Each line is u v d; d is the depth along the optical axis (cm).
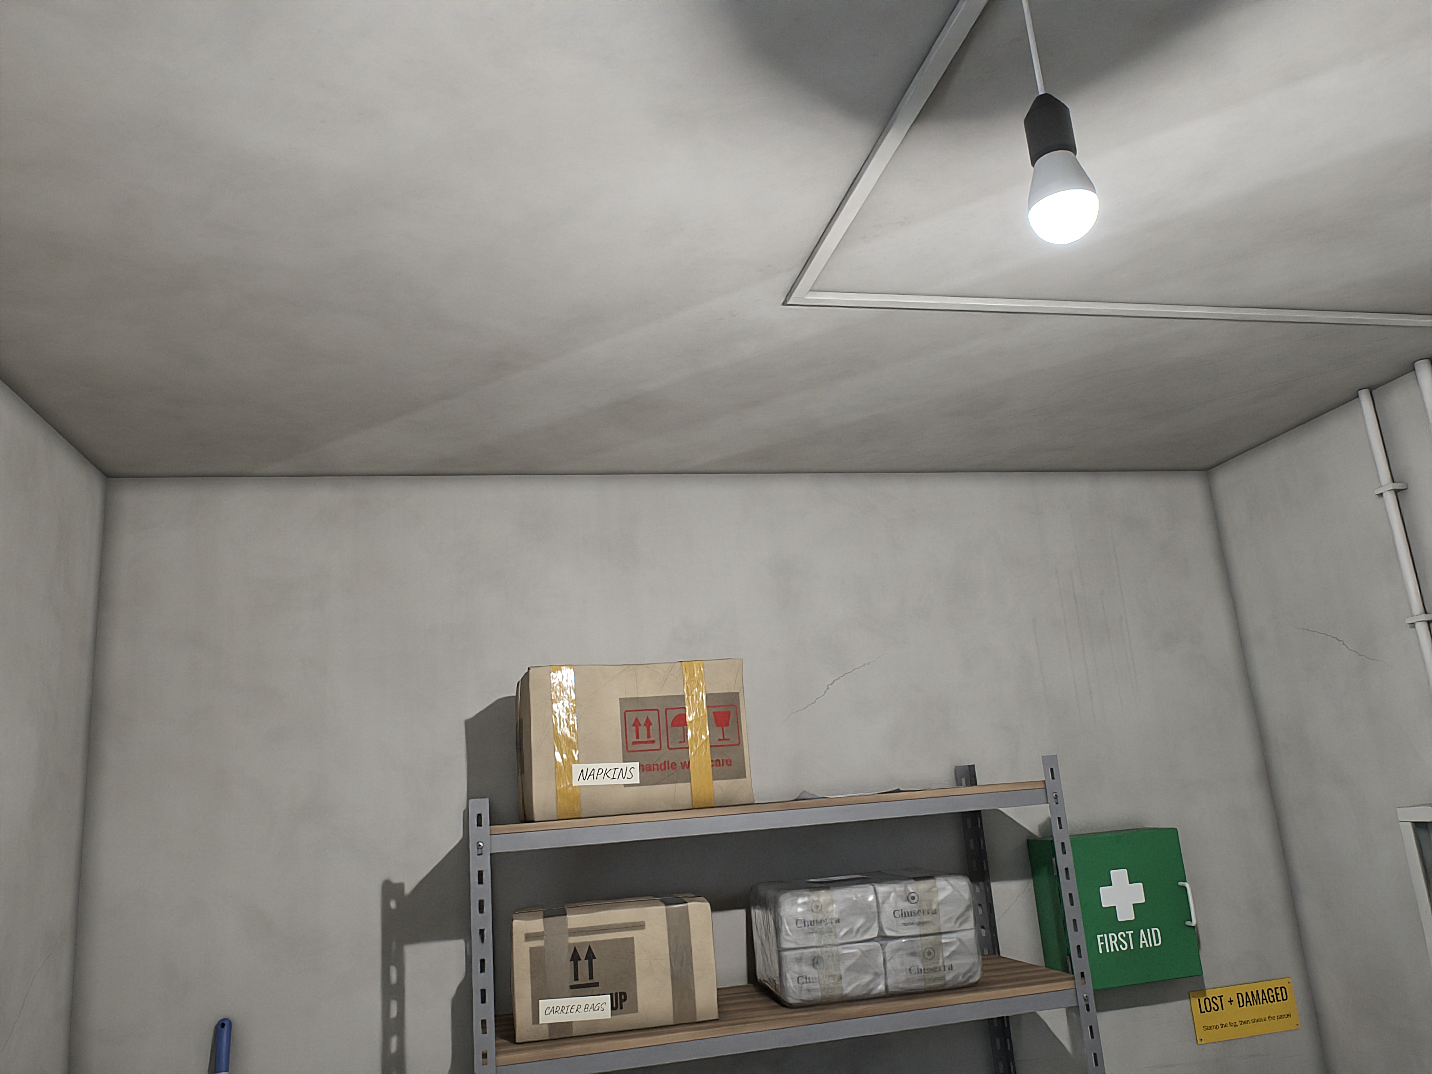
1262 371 223.9
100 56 108.4
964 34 113.7
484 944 183.4
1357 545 246.4
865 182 140.0
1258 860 269.1
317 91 116.3
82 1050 202.9
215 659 226.6
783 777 247.4
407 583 239.8
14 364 174.6
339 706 229.7
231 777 221.3
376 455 231.1
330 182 132.8
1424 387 223.0
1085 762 265.5
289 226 141.6
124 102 115.4
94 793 214.8
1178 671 278.2
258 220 139.7
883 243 158.7
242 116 119.3
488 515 248.1
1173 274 176.3
